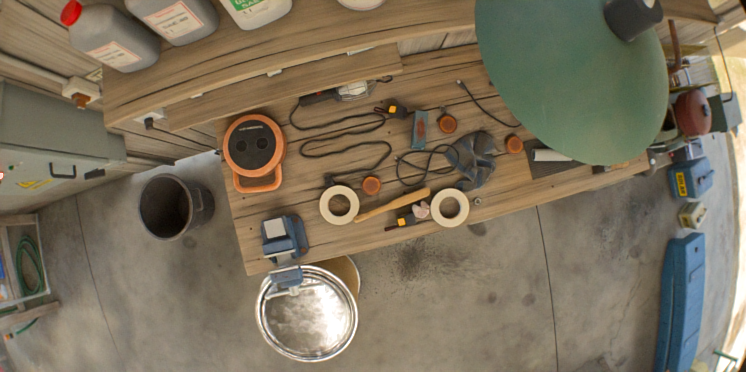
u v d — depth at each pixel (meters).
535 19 0.328
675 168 2.112
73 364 2.177
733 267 2.190
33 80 0.620
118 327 2.188
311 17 0.614
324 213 1.321
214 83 0.612
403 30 0.614
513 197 1.348
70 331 2.184
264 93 0.913
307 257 1.343
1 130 0.521
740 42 1.509
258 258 1.342
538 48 0.330
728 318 2.177
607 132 0.340
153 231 1.813
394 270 2.198
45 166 0.797
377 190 1.328
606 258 2.198
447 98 1.356
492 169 1.327
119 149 1.298
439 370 2.185
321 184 1.349
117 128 1.252
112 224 2.204
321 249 1.344
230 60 0.613
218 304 2.194
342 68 0.914
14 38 0.415
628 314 2.189
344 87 1.298
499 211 1.346
